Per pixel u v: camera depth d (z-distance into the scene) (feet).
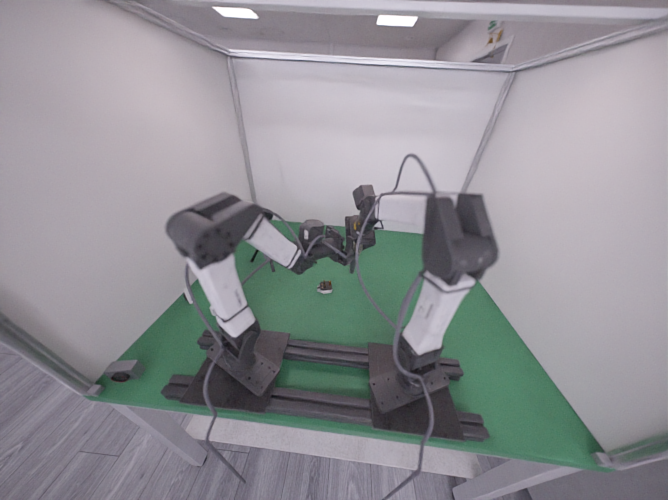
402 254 3.518
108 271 1.709
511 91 2.774
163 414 2.198
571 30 5.145
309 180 3.817
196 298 2.470
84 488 2.806
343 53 14.619
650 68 1.471
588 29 4.762
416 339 1.354
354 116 3.203
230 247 1.074
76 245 1.493
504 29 7.576
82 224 1.515
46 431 3.256
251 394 1.547
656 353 1.314
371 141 3.371
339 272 3.023
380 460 2.631
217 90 2.799
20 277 1.252
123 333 1.878
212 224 0.963
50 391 3.690
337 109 3.174
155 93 1.959
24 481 2.834
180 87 2.223
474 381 1.859
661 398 1.280
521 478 1.932
